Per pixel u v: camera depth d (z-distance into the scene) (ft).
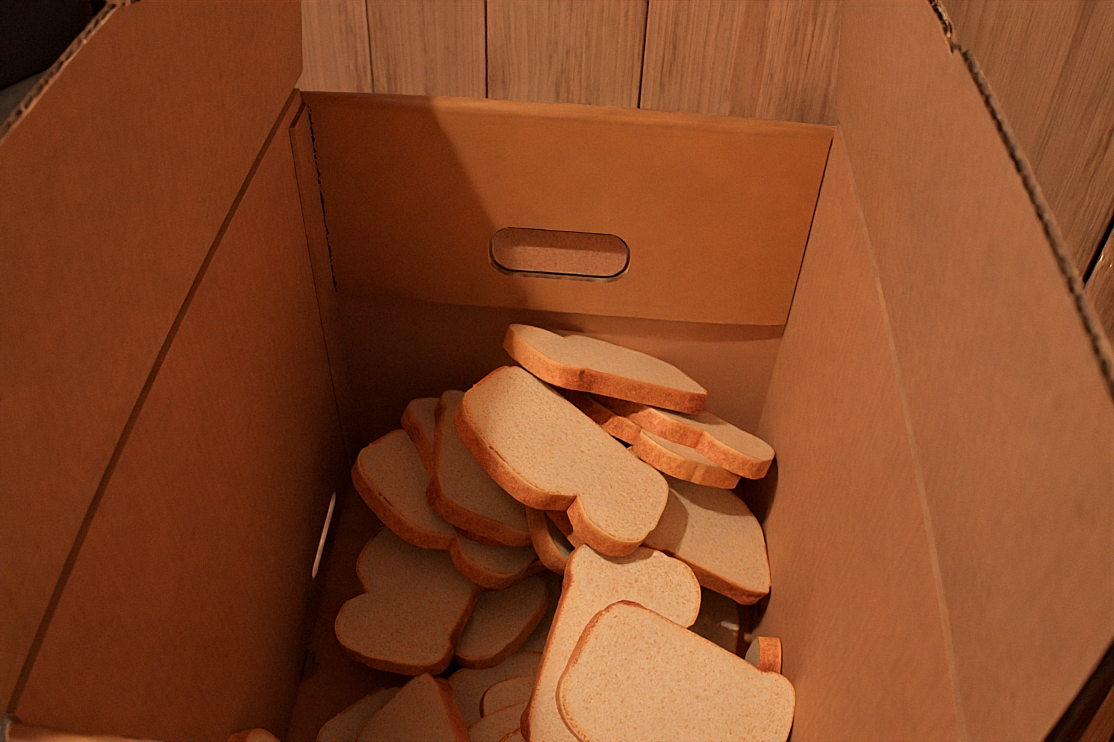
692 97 2.190
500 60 2.631
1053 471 0.763
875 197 1.508
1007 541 0.880
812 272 2.001
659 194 1.995
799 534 1.924
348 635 2.060
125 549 1.278
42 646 1.054
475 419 1.861
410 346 2.405
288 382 2.002
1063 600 0.730
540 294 2.214
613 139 1.912
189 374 1.476
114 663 1.247
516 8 2.475
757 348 2.313
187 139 1.333
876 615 1.369
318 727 2.127
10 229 0.882
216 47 1.381
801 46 1.901
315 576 2.313
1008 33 1.557
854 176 1.689
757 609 2.280
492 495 2.111
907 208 1.290
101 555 1.206
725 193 1.978
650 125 1.882
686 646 1.799
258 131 1.672
